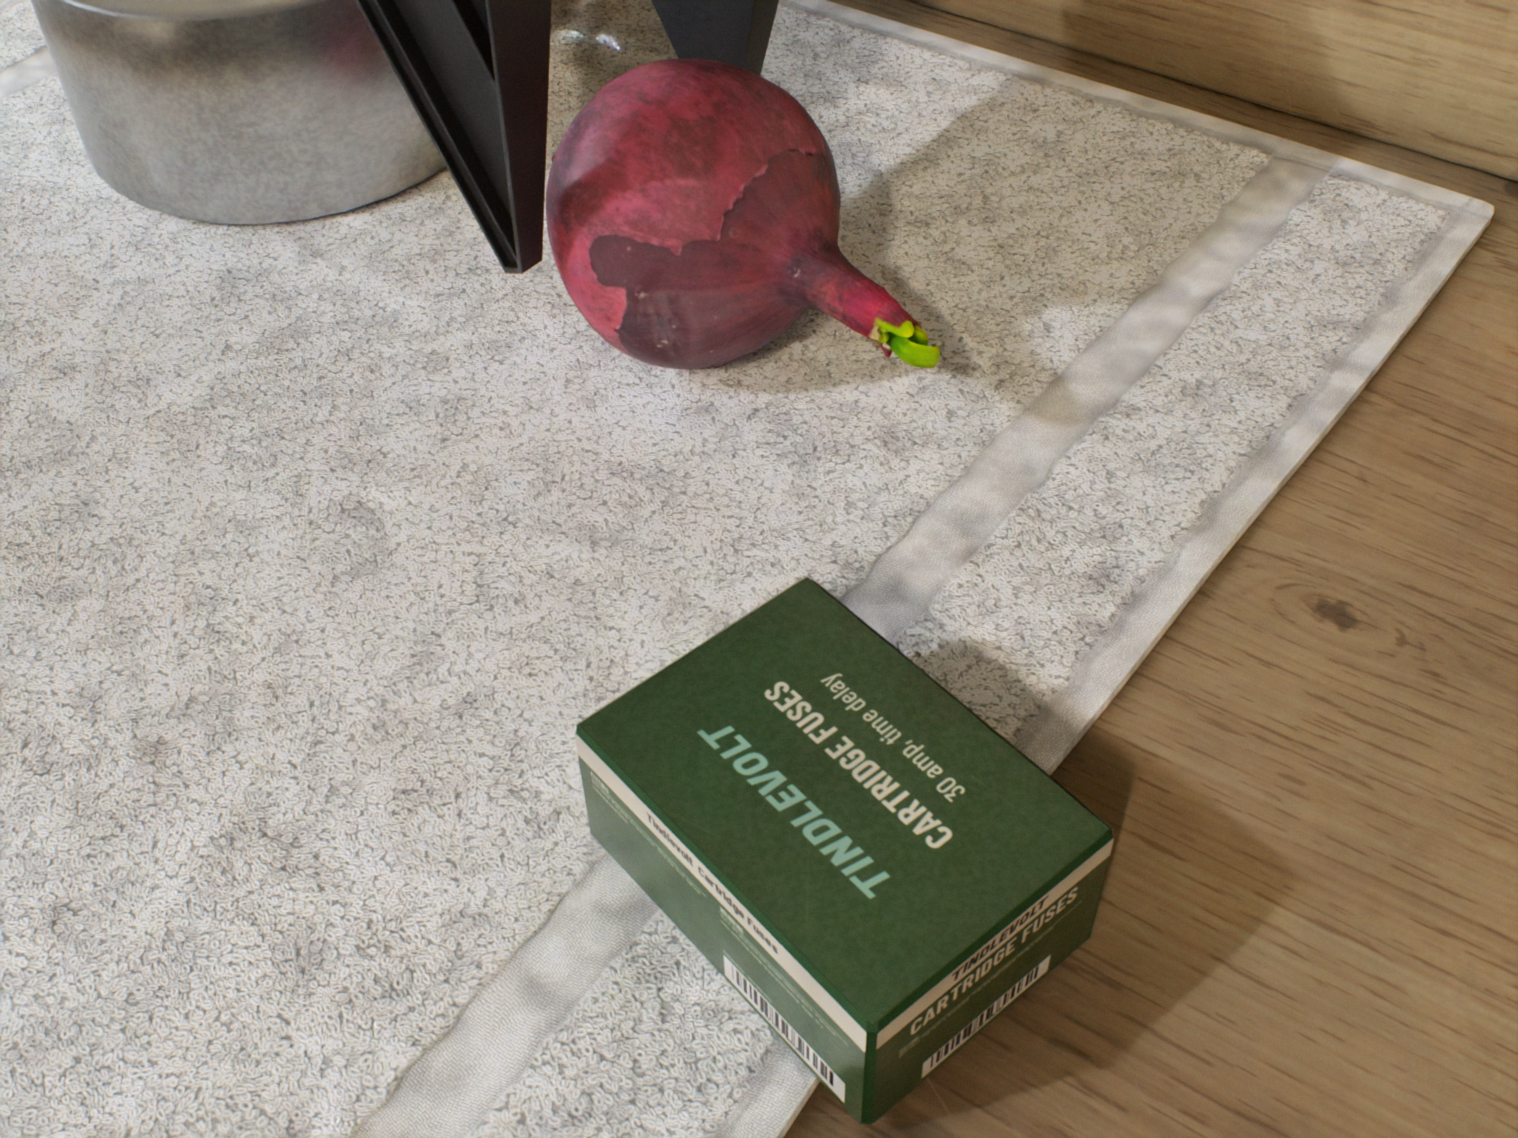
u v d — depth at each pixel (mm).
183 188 446
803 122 376
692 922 288
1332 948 297
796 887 264
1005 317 420
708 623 349
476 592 357
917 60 509
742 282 366
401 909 302
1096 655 341
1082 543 363
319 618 353
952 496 375
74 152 482
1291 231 443
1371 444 389
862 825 272
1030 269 433
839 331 417
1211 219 447
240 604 356
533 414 397
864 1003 249
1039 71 503
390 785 322
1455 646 346
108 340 421
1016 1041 286
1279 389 398
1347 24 462
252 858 311
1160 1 490
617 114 363
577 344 416
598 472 383
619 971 292
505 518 373
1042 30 519
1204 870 309
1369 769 324
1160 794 321
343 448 390
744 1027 284
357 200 455
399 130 449
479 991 290
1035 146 474
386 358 413
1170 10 490
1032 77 501
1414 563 362
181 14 409
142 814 318
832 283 361
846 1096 269
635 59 513
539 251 375
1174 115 484
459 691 338
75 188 469
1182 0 486
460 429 394
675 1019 286
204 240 450
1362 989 291
